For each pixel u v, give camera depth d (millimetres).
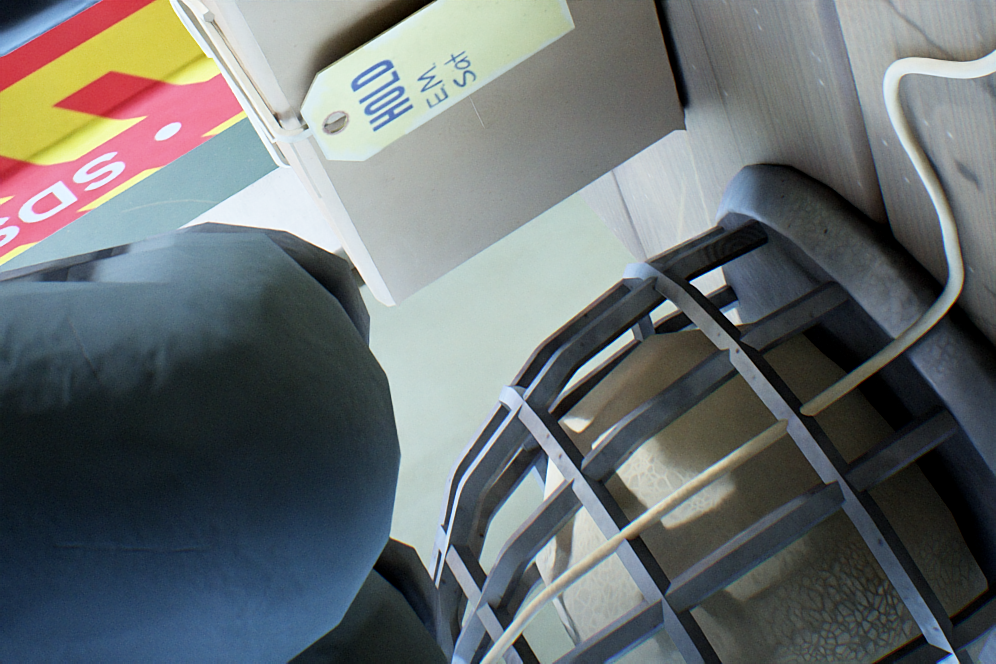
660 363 344
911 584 293
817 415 327
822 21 291
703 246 348
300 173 395
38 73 496
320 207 397
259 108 345
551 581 342
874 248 316
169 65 492
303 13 322
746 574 312
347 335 59
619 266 956
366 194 361
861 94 293
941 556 319
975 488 313
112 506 53
